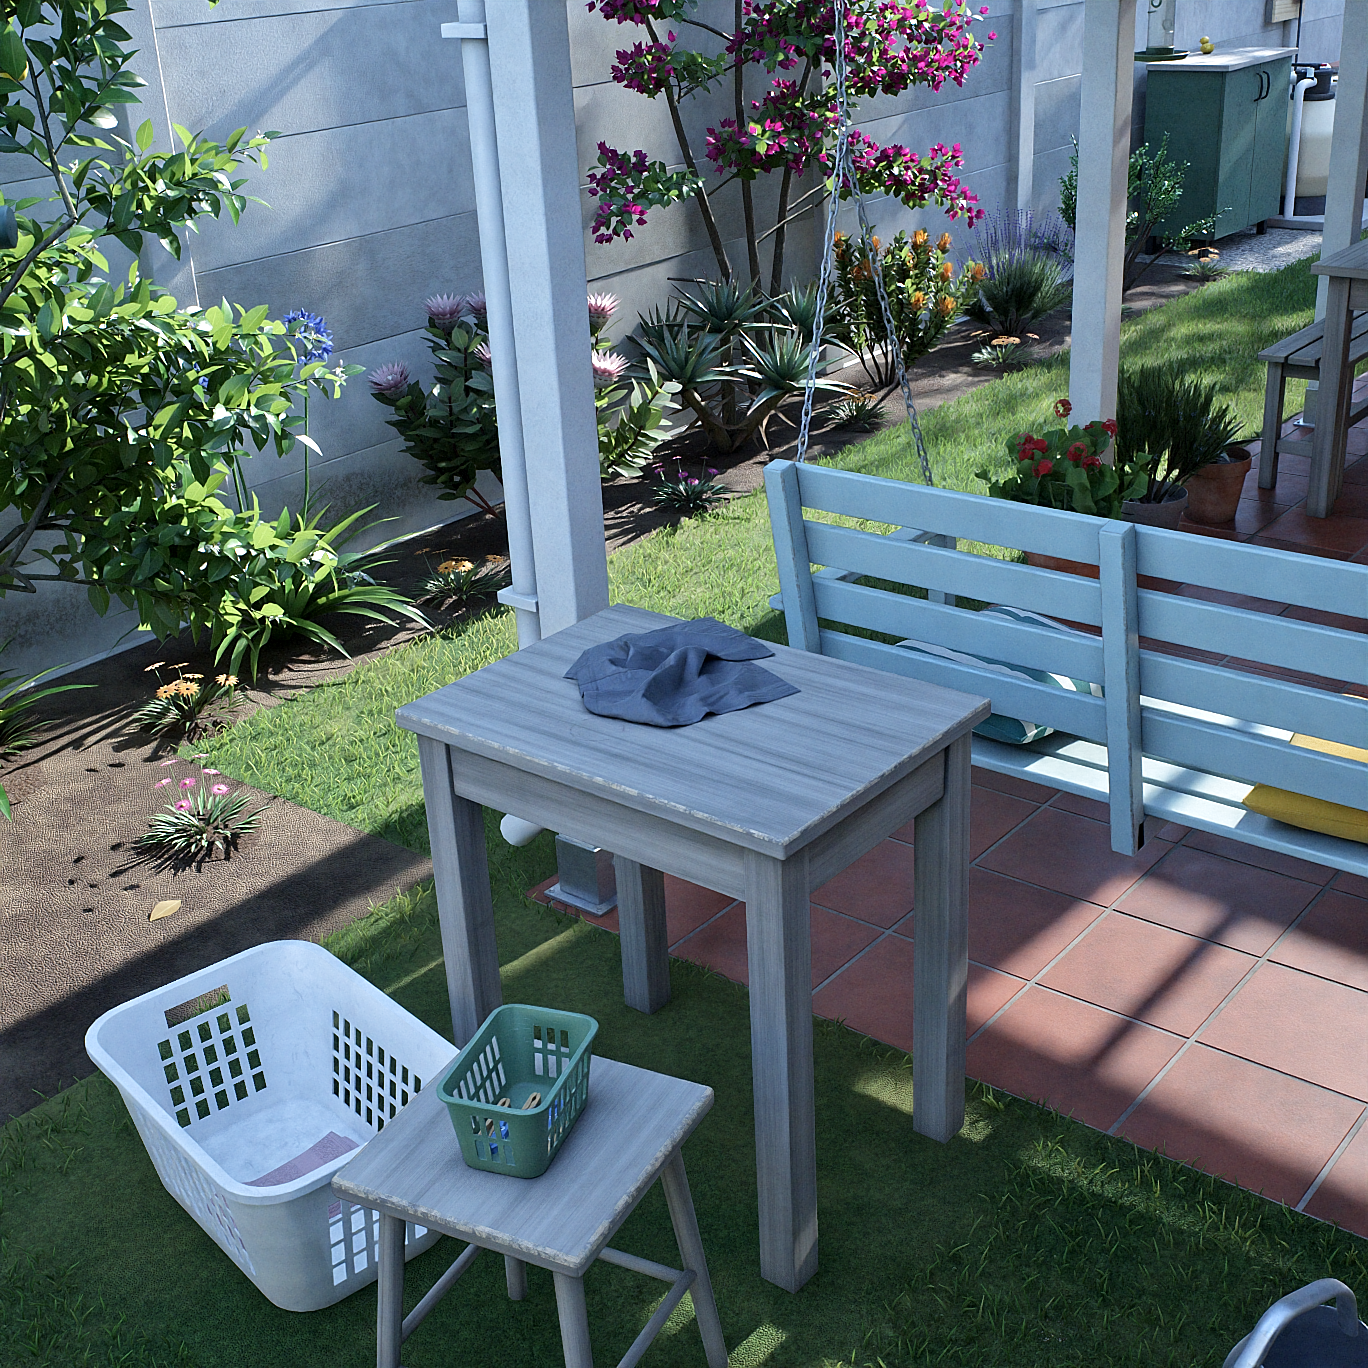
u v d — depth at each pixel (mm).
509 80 2859
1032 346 7356
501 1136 2024
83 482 3435
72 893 3616
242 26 4697
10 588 3373
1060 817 3688
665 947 3101
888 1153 2745
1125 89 4381
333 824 3830
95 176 4464
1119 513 4447
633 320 6179
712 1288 2500
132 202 3523
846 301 6251
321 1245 2434
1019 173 7912
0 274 3115
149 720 4303
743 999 3146
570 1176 2050
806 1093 2375
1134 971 3160
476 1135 2037
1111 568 2516
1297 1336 2199
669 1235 2603
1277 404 5417
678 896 3479
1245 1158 2690
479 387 4956
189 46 4588
